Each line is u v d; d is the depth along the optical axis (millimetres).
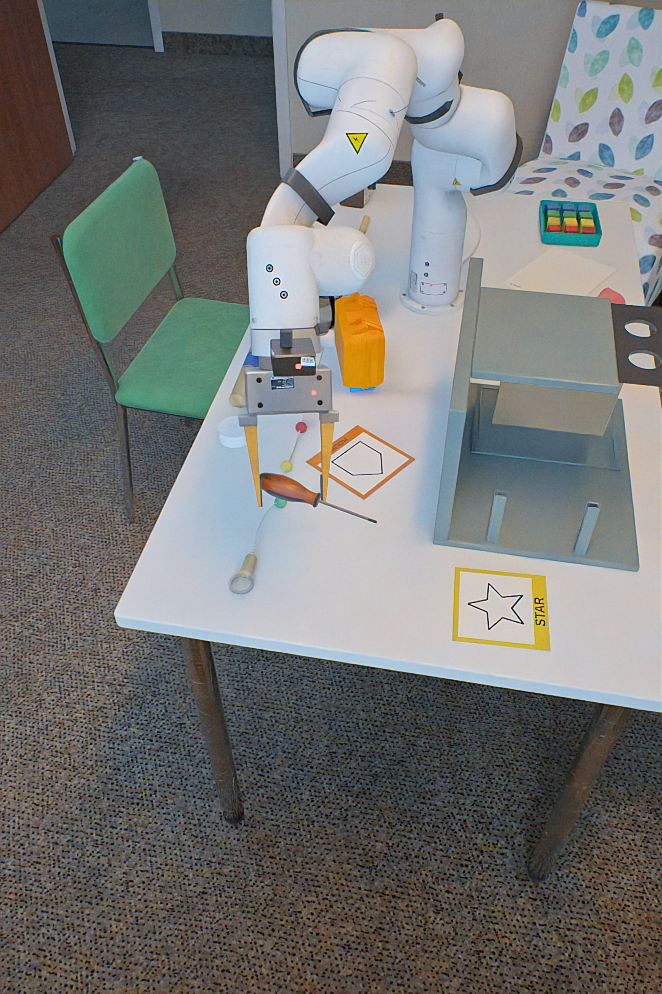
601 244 1675
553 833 1321
